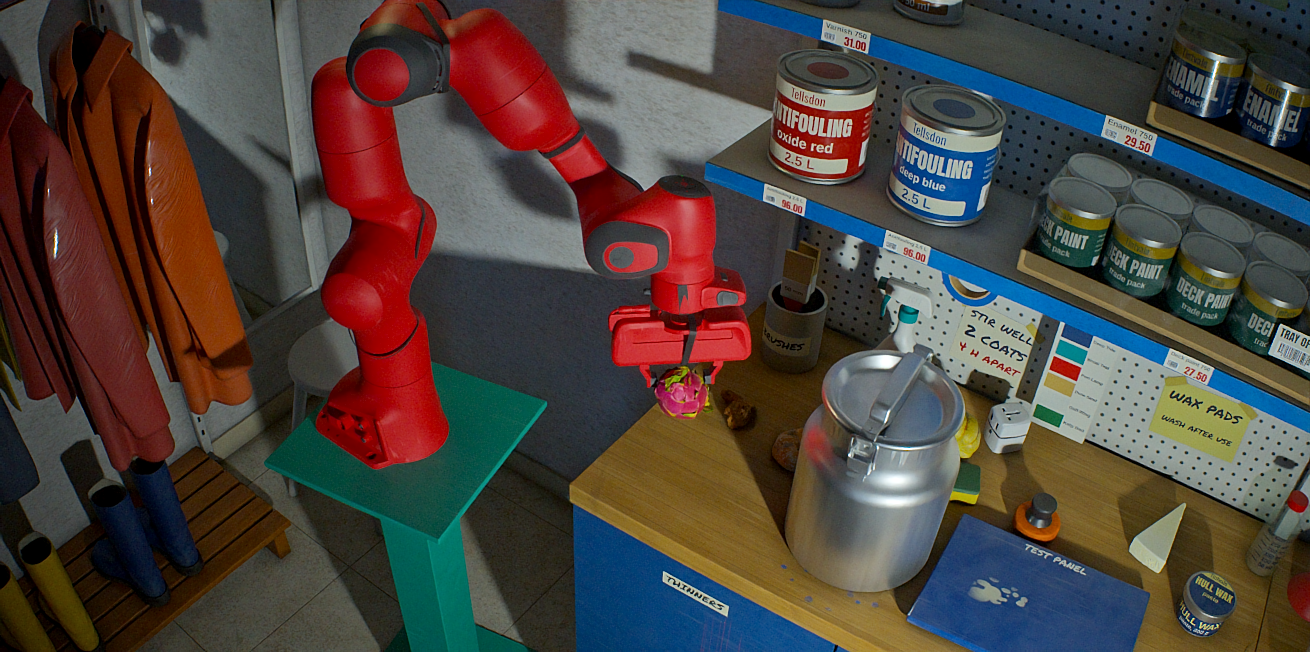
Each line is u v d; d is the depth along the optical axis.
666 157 1.981
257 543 2.431
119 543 2.080
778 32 1.696
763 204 1.904
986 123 1.392
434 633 1.864
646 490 1.593
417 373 1.491
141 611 2.218
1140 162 1.426
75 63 1.777
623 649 1.778
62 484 2.289
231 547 2.410
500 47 1.181
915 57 1.274
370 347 1.432
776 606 1.451
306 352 2.506
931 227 1.451
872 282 1.842
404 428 1.528
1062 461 1.680
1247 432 1.518
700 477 1.621
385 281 1.320
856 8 1.372
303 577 2.488
